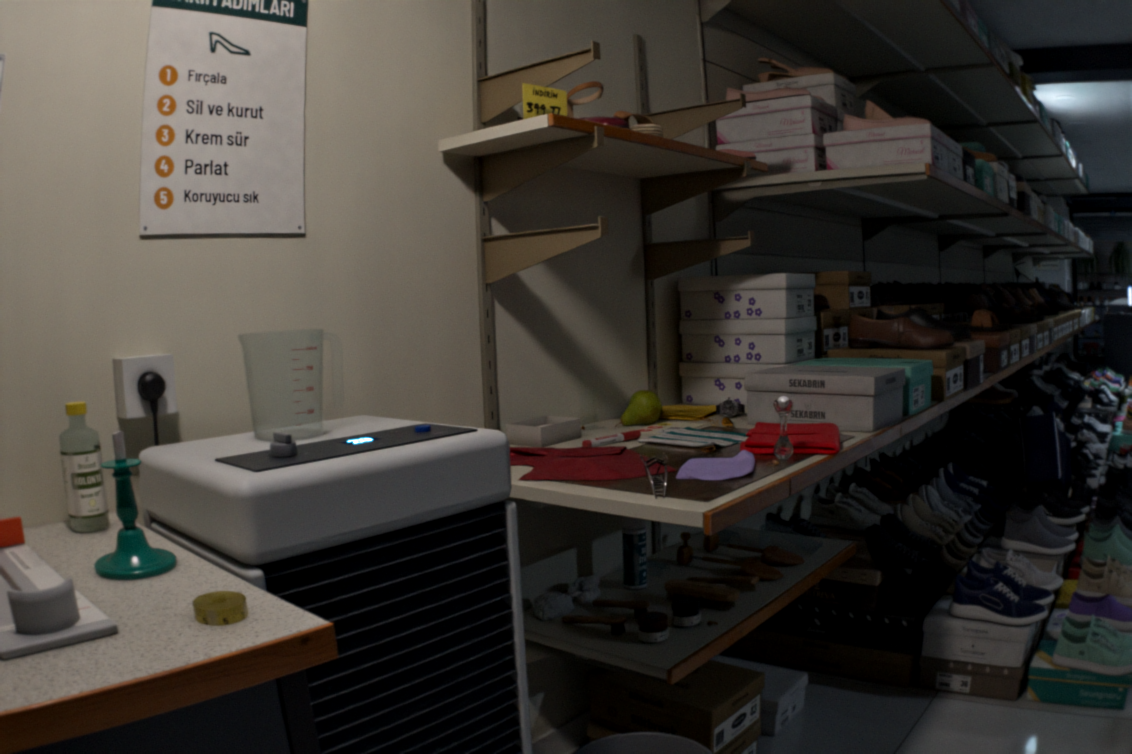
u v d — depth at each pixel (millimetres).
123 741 551
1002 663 1836
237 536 832
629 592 1824
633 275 2029
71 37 973
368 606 954
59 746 504
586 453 1489
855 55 2829
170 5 1091
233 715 637
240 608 685
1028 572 2050
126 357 1077
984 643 1870
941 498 2557
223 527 852
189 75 1134
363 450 980
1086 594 2148
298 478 879
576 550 1885
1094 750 1490
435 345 1558
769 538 2170
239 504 826
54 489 995
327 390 1374
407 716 996
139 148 1086
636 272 2038
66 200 1000
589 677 1771
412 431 1119
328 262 1368
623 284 1998
